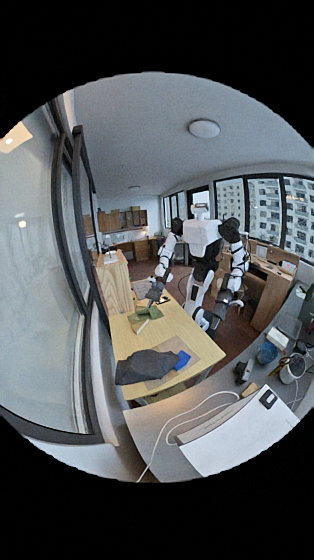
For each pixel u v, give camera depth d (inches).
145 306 37.78
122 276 31.85
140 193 151.79
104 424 9.28
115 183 94.89
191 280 41.34
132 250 189.04
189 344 24.47
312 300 13.94
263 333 20.26
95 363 21.05
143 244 170.72
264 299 45.81
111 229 158.37
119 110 12.41
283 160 17.10
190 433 5.73
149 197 167.16
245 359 16.49
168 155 50.99
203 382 14.97
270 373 11.00
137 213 171.20
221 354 20.53
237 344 48.45
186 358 20.30
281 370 9.95
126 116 16.36
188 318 31.94
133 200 161.57
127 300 35.01
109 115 13.94
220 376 15.15
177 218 36.43
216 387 13.50
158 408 11.86
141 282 52.14
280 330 18.55
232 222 24.58
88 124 15.42
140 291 46.13
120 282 32.26
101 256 38.69
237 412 4.52
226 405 9.95
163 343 25.37
